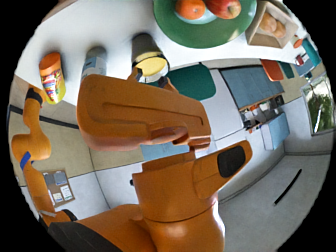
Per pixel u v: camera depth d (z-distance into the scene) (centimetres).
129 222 7.4
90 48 15.8
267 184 139.1
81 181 147.0
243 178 187.2
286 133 161.9
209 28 18.6
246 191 168.7
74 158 154.1
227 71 166.1
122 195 194.4
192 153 10.1
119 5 9.0
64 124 147.9
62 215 9.9
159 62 19.3
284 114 171.0
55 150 106.1
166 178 7.0
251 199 132.4
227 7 9.3
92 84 7.7
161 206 6.3
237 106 156.5
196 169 7.3
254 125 202.5
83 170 168.3
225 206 158.4
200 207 6.2
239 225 86.0
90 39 13.4
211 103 156.2
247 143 8.0
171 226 5.5
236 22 13.9
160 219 5.9
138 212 10.2
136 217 8.7
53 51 8.2
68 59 13.9
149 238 6.5
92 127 5.9
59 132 128.4
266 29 12.6
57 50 9.0
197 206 6.2
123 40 18.7
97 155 213.1
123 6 9.6
